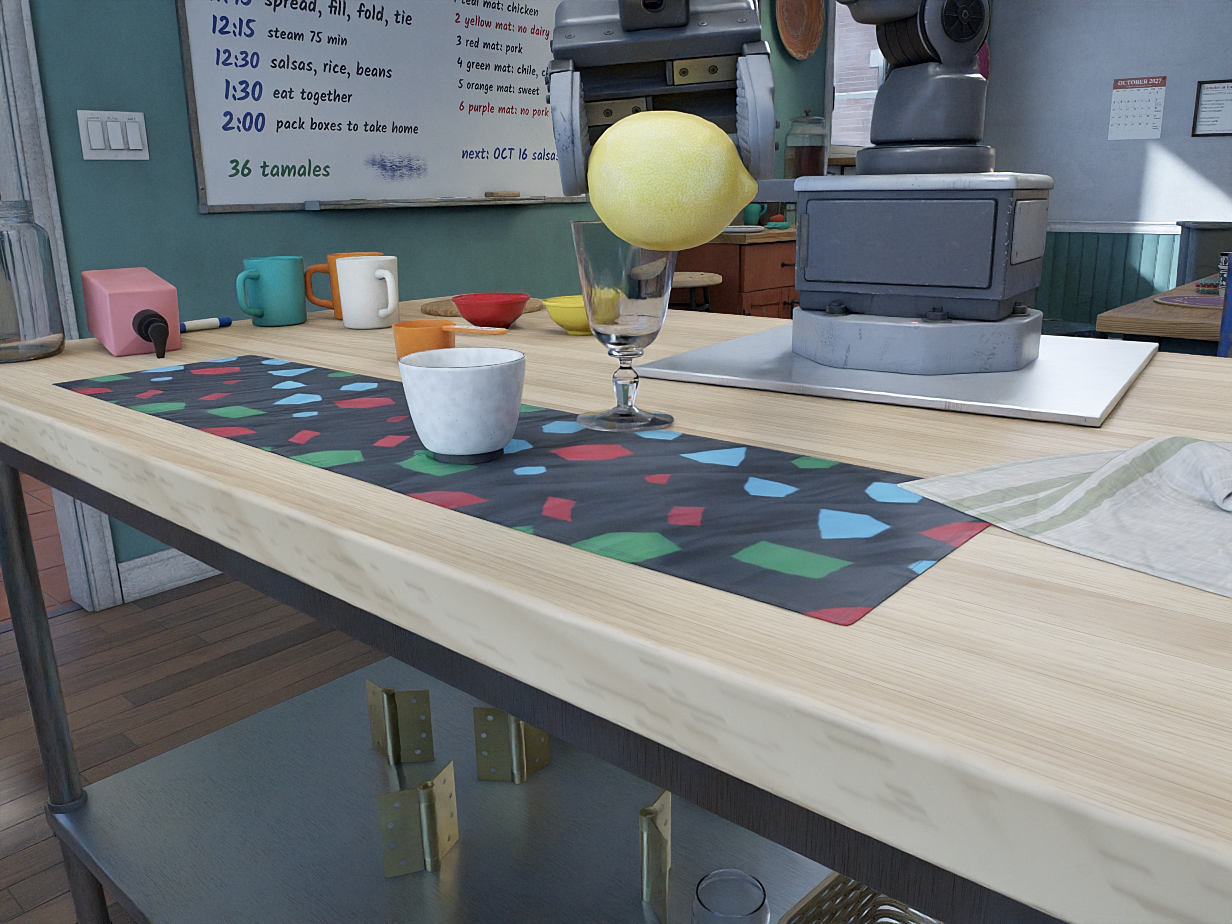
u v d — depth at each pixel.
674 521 0.514
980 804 0.295
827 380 0.841
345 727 1.463
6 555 1.159
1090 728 0.310
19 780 1.755
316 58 2.699
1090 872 0.276
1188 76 5.544
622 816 1.244
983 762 0.294
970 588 0.423
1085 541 0.473
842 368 0.897
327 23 2.706
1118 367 0.886
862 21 0.872
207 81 2.479
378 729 1.381
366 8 2.790
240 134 2.571
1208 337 2.076
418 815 1.126
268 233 2.696
